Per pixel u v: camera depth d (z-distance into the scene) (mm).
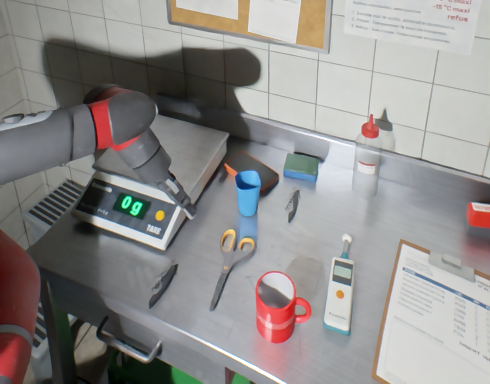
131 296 1077
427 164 1307
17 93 1956
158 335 1081
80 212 1245
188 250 1174
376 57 1274
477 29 1142
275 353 970
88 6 1636
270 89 1460
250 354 969
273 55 1406
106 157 1345
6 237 946
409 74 1256
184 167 1301
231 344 985
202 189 1322
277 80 1436
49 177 2138
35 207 1897
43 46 1812
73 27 1707
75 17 1683
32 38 1819
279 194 1326
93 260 1158
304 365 953
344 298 1039
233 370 981
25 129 744
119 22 1608
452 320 1027
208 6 1421
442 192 1313
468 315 1037
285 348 978
